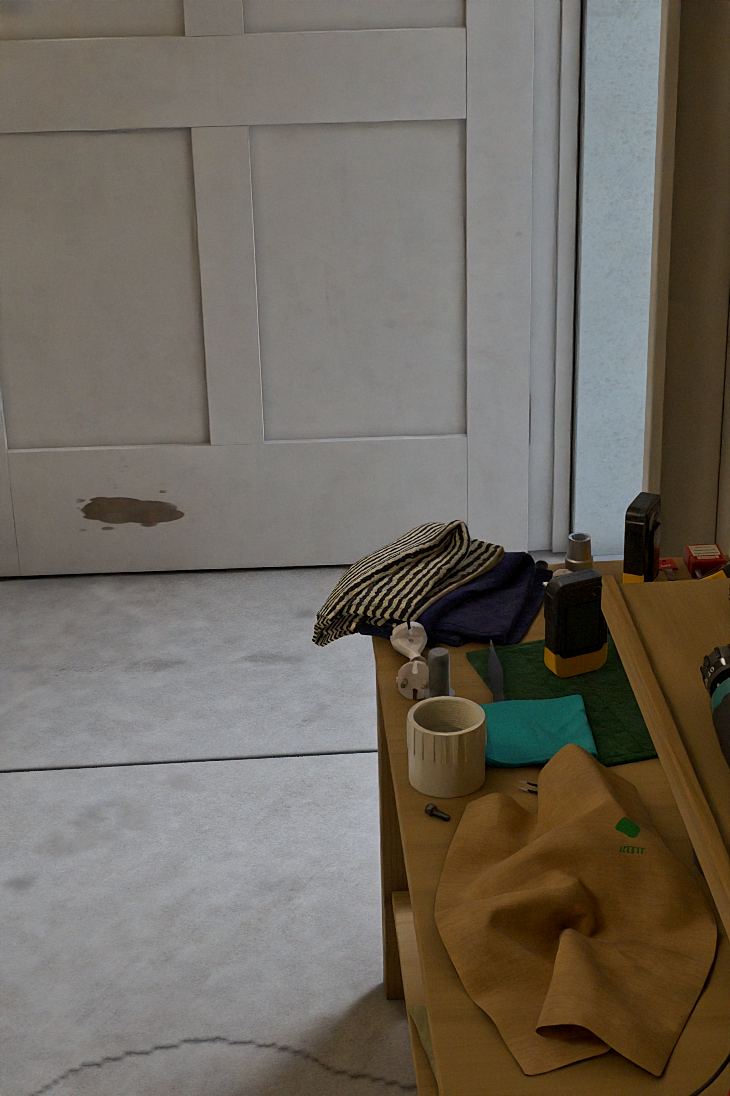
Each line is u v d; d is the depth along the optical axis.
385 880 2.265
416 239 3.179
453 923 1.509
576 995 1.424
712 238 2.170
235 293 3.194
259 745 2.881
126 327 3.226
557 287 3.244
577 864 1.559
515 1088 1.381
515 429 3.312
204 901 2.530
